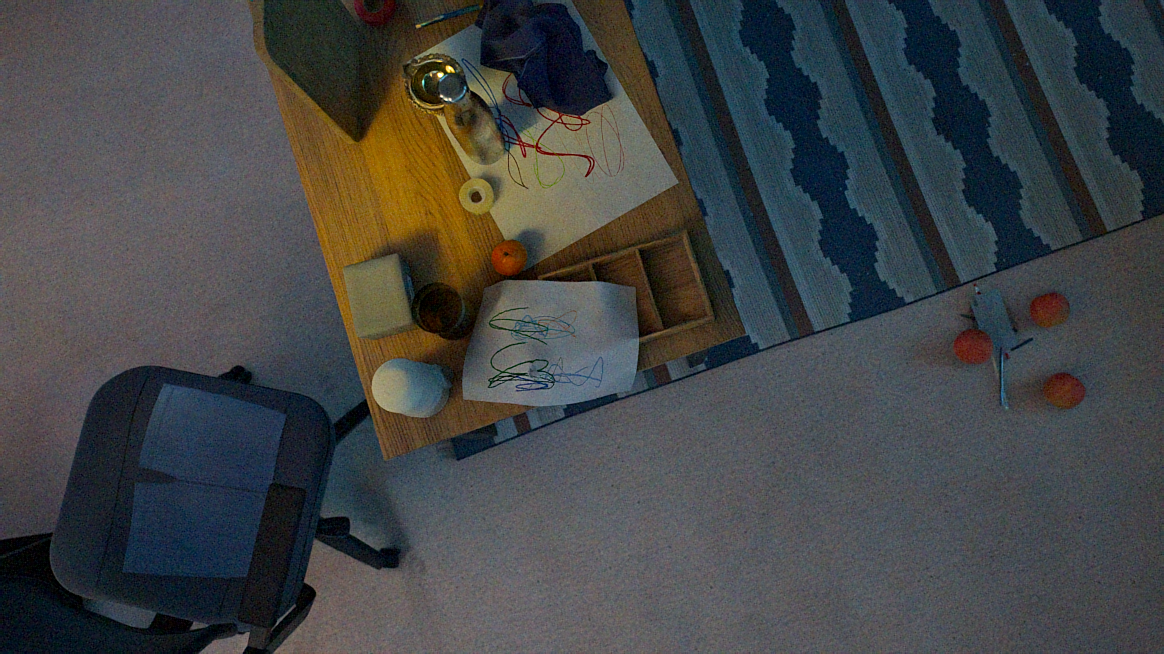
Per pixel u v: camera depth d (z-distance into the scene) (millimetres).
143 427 1812
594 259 1465
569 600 2158
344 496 2235
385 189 1551
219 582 1756
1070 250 2188
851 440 2162
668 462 2187
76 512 1787
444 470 2225
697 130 2296
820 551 2131
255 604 1519
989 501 2119
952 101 2256
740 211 2257
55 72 2460
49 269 2379
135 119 2422
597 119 1541
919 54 2280
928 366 2173
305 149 1573
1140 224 2184
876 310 2197
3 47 2481
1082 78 2241
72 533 1781
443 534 2203
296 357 2295
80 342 2344
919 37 2286
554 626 2152
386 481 2232
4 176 2427
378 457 2242
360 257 1537
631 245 1505
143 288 2352
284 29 1264
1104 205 2192
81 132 2428
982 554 2104
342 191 1557
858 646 2095
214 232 2359
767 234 2244
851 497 2143
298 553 1760
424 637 2172
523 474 2209
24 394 2335
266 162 2376
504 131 1550
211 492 1785
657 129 1530
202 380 1858
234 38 2434
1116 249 2180
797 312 2210
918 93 2266
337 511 2231
